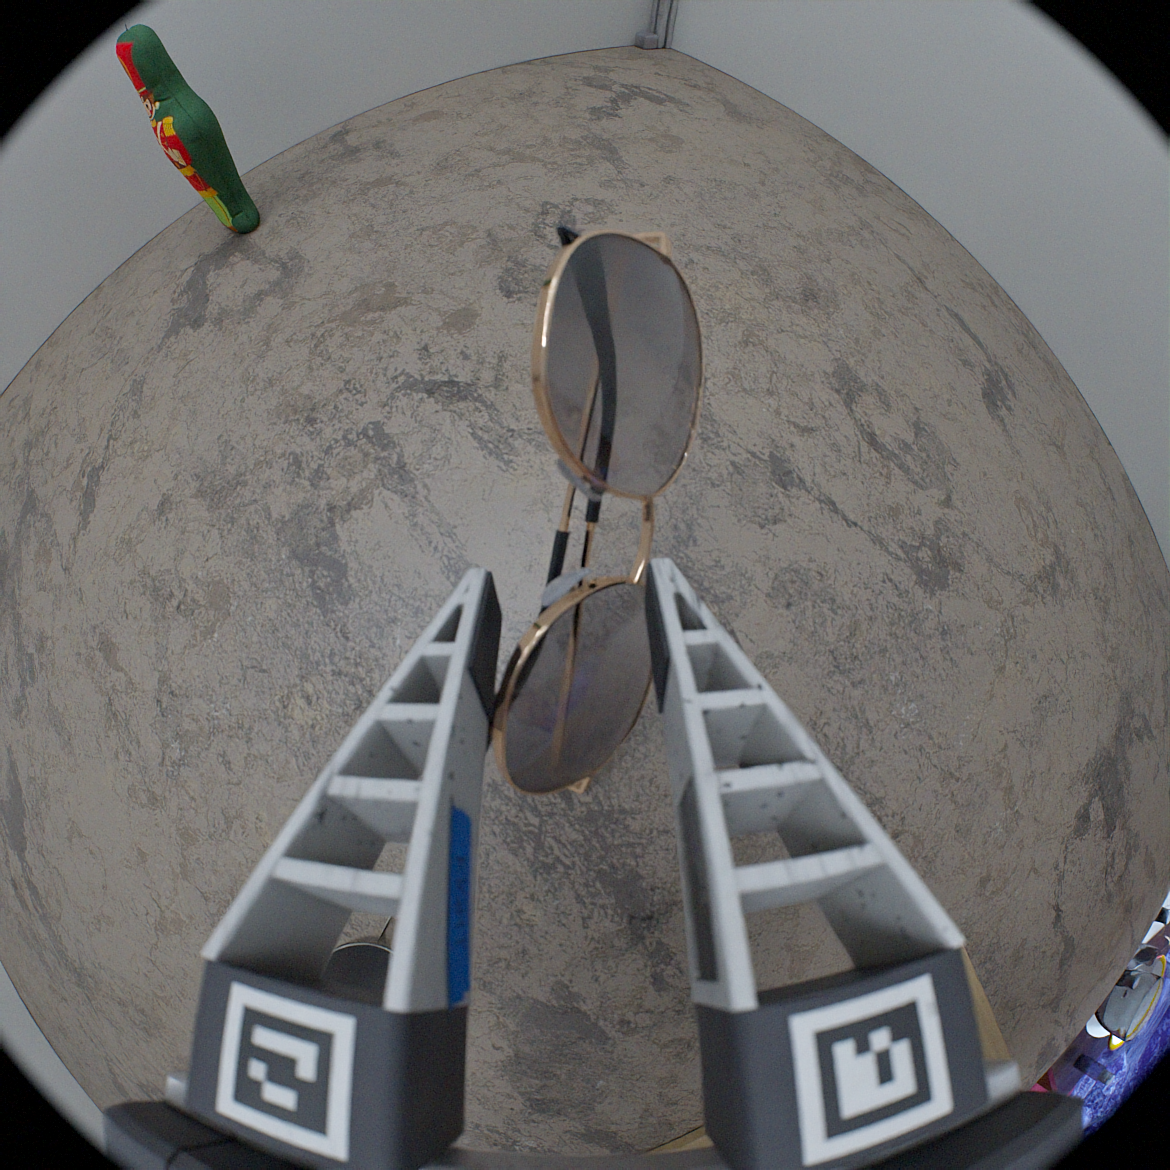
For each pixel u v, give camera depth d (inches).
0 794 5.75
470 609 3.46
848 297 8.80
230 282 8.41
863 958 2.06
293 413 7.74
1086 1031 11.87
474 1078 5.69
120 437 7.58
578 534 7.50
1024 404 8.67
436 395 7.87
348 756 2.48
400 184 9.07
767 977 6.27
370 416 7.76
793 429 8.02
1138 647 7.66
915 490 7.95
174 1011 5.34
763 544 7.59
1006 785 6.96
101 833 6.02
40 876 5.51
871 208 9.71
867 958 2.02
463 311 8.23
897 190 10.13
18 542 7.00
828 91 9.12
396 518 7.44
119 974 5.32
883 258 9.23
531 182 9.11
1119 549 8.14
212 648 6.91
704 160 9.61
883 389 8.34
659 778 6.88
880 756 7.03
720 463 7.82
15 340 7.07
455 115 9.86
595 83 10.50
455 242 8.62
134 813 6.21
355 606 7.16
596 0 8.91
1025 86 4.12
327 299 8.27
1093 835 6.73
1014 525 7.98
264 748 6.67
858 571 7.59
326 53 7.14
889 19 5.31
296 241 8.65
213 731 6.65
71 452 7.49
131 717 6.56
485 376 7.96
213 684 6.80
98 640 6.77
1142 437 7.58
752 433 7.96
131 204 7.30
